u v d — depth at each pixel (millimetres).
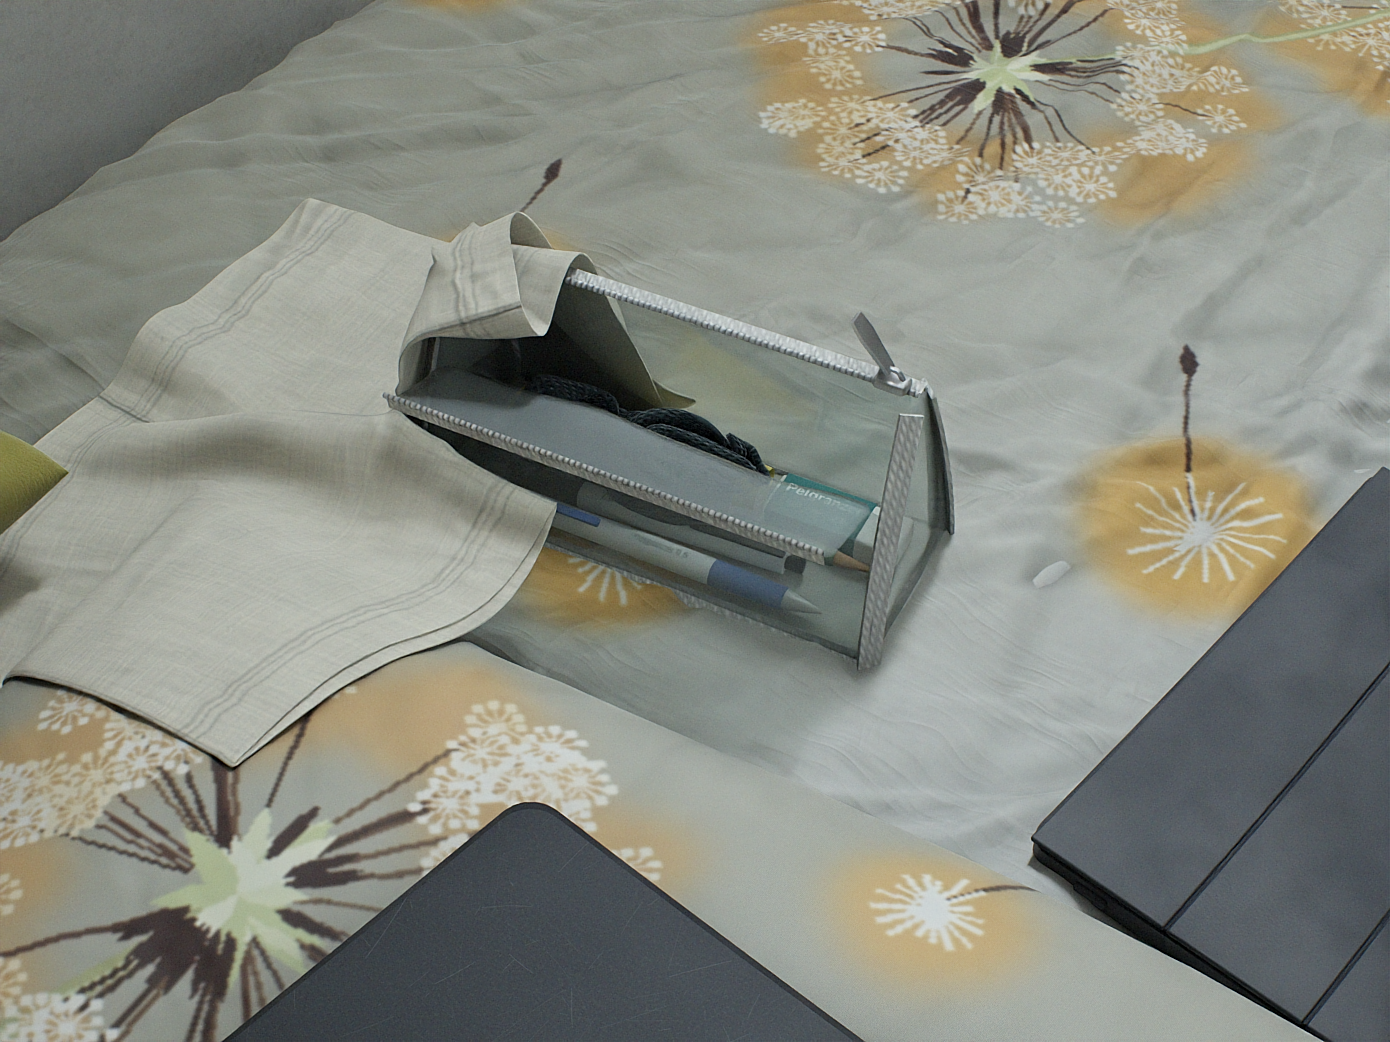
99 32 1132
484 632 767
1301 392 864
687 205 949
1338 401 854
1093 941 590
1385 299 910
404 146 995
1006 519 807
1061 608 777
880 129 1007
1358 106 1028
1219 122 1019
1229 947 652
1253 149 997
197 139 996
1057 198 968
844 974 566
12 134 1112
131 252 926
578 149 987
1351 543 785
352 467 759
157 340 852
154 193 962
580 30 1065
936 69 1050
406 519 746
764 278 917
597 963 547
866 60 1050
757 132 1004
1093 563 798
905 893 596
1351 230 956
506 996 539
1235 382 873
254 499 773
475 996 539
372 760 629
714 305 905
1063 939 588
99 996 559
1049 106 1017
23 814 613
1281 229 953
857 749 725
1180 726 719
